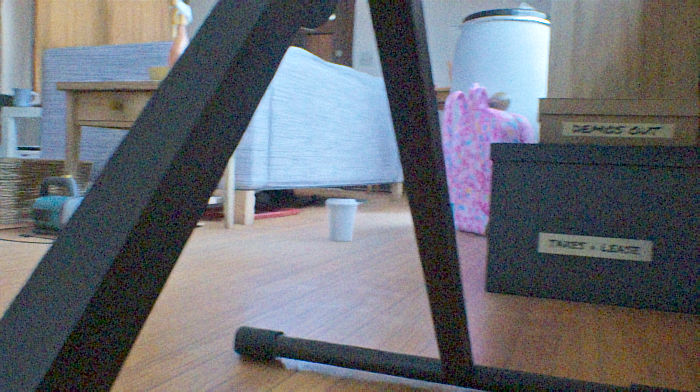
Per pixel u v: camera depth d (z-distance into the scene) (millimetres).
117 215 184
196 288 1060
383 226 2268
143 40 5816
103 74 2260
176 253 199
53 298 168
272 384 620
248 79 235
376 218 2596
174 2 1680
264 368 666
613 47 1314
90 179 2312
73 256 177
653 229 1031
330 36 5288
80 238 181
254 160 2112
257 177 2139
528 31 2814
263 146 2168
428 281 509
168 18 5693
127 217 183
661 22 1280
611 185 1052
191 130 203
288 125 2359
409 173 429
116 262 174
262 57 244
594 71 1329
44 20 6199
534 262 1101
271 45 250
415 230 470
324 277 1210
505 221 1116
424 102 383
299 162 2464
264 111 2163
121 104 1754
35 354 157
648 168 1031
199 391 593
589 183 1064
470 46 2896
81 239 181
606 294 1060
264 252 1508
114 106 1730
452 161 2268
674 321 960
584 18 1332
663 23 1279
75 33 6073
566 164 1076
